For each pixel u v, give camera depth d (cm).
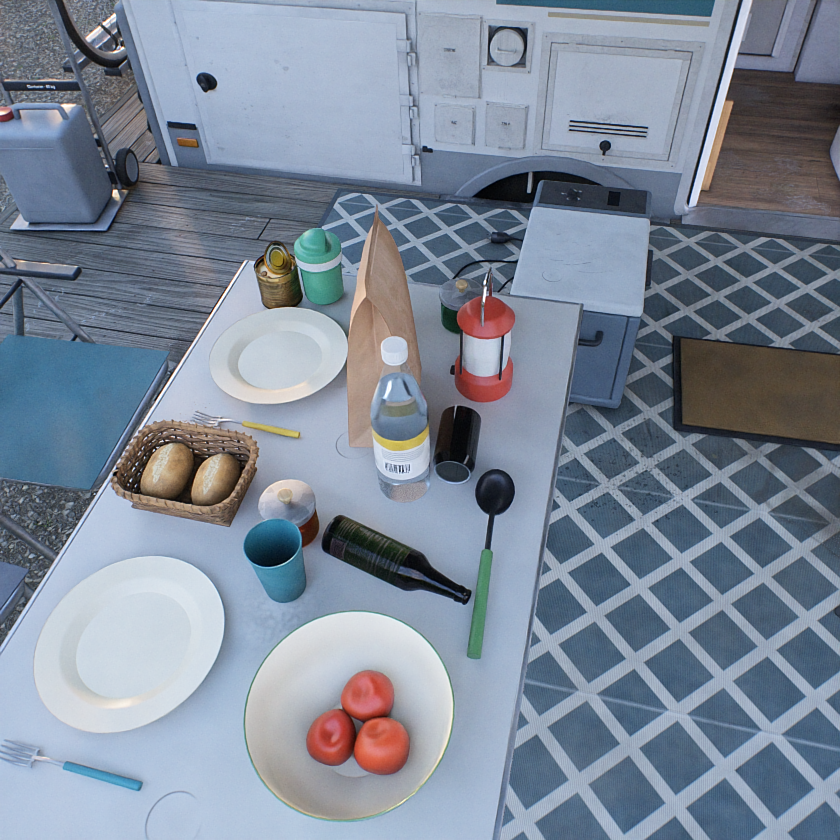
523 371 135.8
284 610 106.6
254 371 137.5
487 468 121.8
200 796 90.9
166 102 304.9
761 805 153.0
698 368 231.7
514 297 149.3
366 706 91.8
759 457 210.6
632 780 156.9
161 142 319.4
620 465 210.4
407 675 96.9
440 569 110.0
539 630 179.2
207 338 144.3
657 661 173.3
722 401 222.5
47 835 88.6
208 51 282.6
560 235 214.8
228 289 153.6
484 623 102.8
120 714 96.0
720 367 231.6
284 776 88.9
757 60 360.9
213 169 323.5
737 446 213.4
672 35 242.8
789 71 361.3
